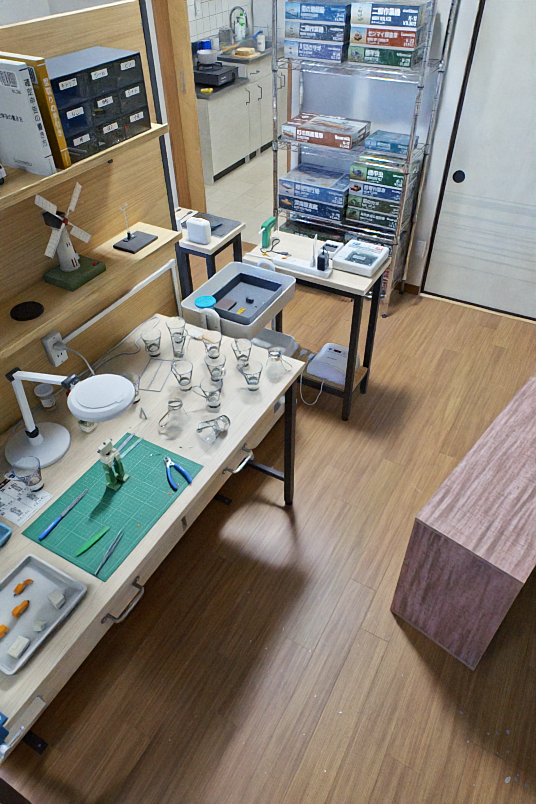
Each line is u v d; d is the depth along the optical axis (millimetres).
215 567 2031
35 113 1144
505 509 1547
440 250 3163
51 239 1375
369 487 2291
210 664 1778
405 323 3156
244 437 1526
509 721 1648
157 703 1697
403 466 2372
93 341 1745
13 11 3290
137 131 1420
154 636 1848
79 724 1661
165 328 1908
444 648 1796
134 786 1545
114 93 1334
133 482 1405
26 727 1476
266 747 1607
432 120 2721
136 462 1455
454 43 2528
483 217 2938
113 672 1767
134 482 1405
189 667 1773
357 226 3136
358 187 2876
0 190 1171
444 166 2859
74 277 1451
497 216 2900
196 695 1712
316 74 2903
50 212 1340
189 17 4536
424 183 2959
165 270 1931
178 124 3587
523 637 1828
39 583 1203
